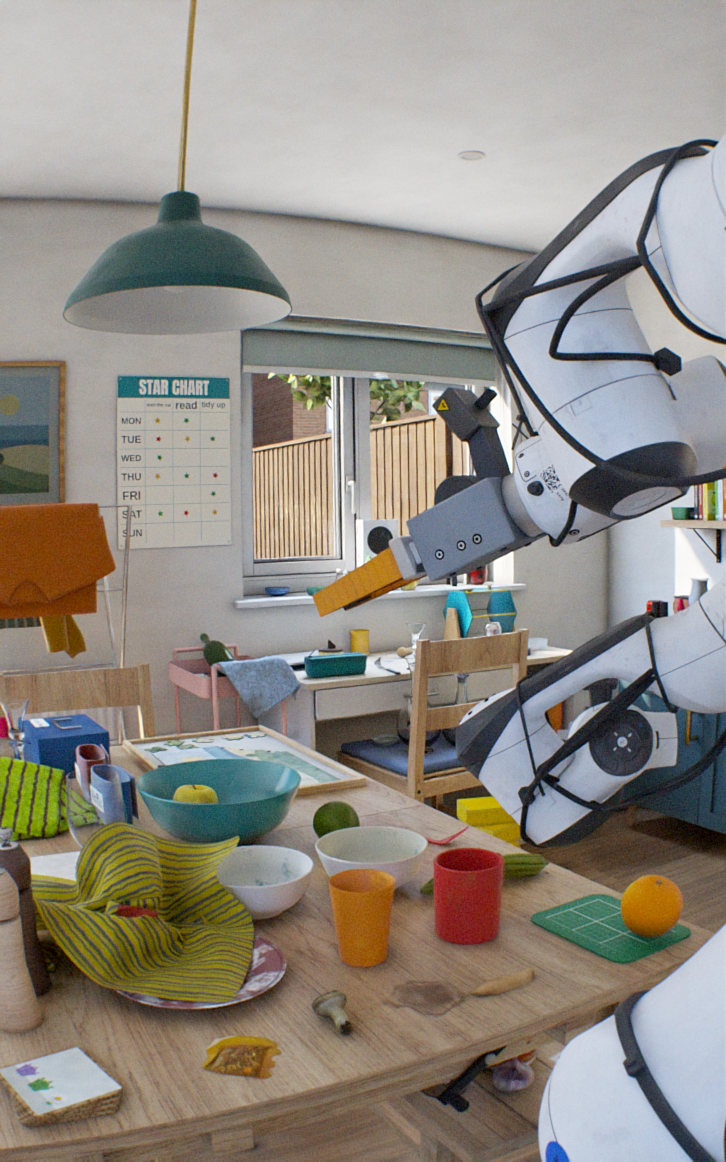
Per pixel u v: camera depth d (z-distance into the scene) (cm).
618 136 250.9
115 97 215.9
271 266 335.0
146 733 239.6
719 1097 24.7
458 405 74.7
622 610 417.7
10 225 286.2
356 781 174.7
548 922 111.2
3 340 290.2
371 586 79.9
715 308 39.4
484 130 252.6
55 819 145.2
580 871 321.2
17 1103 68.0
